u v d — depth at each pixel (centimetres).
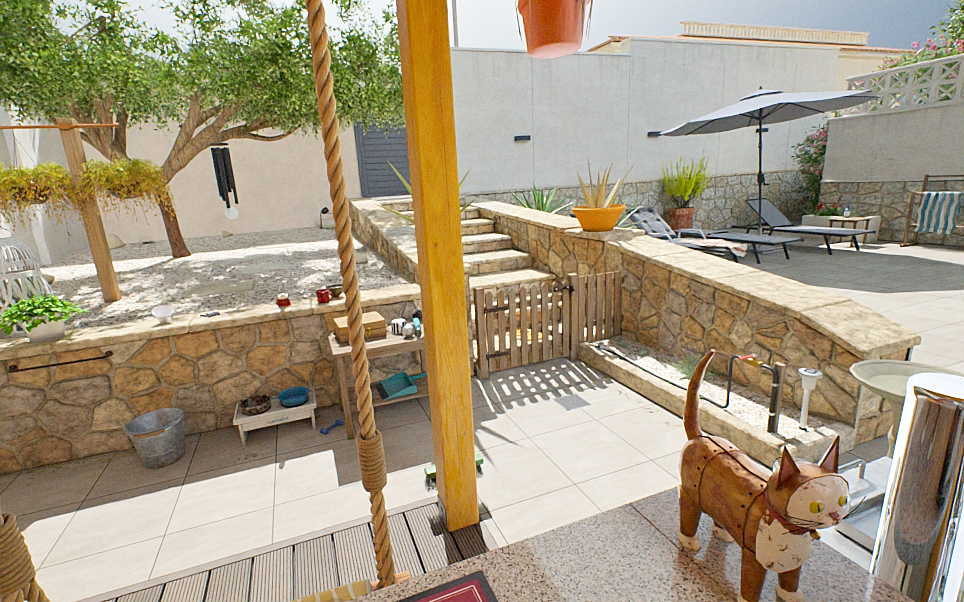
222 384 280.1
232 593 167.7
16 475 251.2
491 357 331.3
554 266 460.7
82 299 361.0
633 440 246.8
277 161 721.8
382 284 354.9
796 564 49.4
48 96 393.5
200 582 173.5
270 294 342.8
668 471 219.7
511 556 61.9
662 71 928.1
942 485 52.5
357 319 70.2
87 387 255.5
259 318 277.3
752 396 265.1
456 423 179.4
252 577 174.3
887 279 533.4
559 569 59.3
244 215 722.0
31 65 356.7
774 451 213.9
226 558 184.0
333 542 192.2
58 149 606.9
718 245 588.2
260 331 281.5
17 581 61.2
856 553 72.3
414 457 244.2
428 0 143.0
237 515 208.5
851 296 477.1
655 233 669.4
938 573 54.7
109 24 410.4
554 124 871.2
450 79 150.5
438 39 146.5
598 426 262.7
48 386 250.4
